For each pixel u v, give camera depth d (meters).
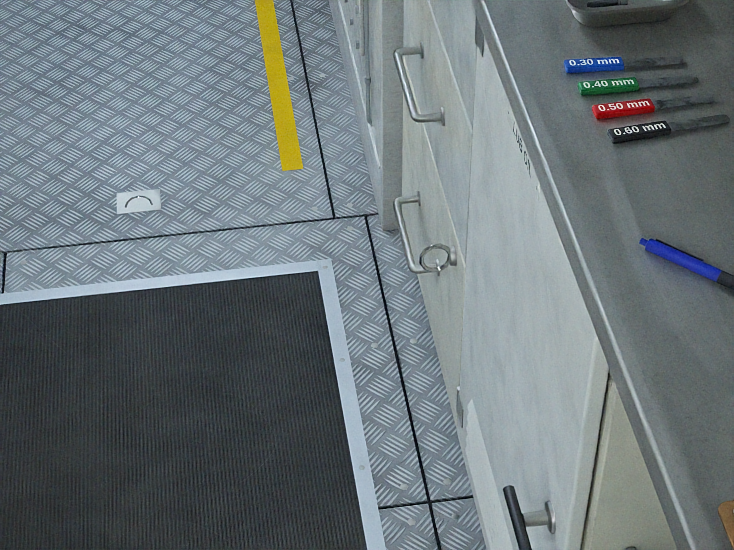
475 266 1.709
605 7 1.317
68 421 2.140
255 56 2.874
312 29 2.946
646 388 0.995
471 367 1.818
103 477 2.058
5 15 2.999
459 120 1.711
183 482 2.050
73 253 2.429
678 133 1.217
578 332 1.230
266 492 2.034
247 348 2.251
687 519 0.910
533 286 1.393
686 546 0.904
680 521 0.912
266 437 2.112
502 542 1.707
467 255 1.757
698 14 1.357
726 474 0.937
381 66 2.224
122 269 2.397
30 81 2.816
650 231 1.121
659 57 1.303
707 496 0.923
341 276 2.377
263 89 2.787
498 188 1.516
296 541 1.969
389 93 2.260
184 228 2.475
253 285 2.361
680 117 1.234
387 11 2.153
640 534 1.357
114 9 3.013
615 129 1.210
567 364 1.284
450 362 1.995
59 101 2.764
